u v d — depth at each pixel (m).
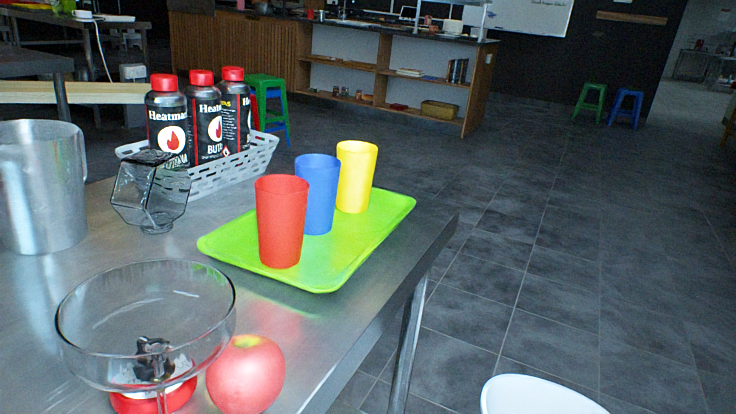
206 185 0.826
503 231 2.717
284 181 0.652
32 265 0.593
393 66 4.959
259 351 0.401
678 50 13.053
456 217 0.898
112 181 0.855
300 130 4.250
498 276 2.245
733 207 3.532
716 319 2.098
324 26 5.145
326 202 0.715
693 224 3.128
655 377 1.704
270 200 0.590
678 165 4.498
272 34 5.103
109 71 5.826
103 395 0.423
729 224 3.197
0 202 0.577
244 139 0.946
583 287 2.233
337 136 4.195
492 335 1.829
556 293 2.159
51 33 6.854
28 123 0.639
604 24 6.003
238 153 0.857
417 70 4.730
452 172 3.603
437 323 1.862
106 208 0.756
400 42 4.842
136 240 0.675
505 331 1.860
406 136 4.441
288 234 0.616
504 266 2.340
